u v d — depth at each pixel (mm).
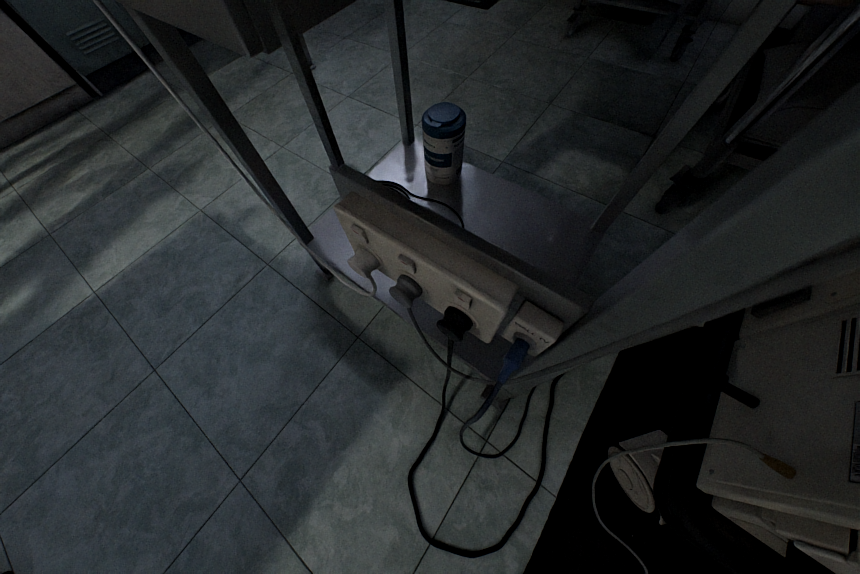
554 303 265
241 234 1010
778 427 354
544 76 1315
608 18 1515
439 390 721
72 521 651
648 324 189
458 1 1737
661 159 512
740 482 358
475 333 362
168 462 692
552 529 579
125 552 617
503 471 633
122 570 603
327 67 1499
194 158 1230
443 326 324
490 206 770
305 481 652
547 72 1328
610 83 1253
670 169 1000
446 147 708
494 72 1361
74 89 1457
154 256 994
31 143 1378
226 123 465
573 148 1084
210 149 1250
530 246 702
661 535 562
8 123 1351
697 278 144
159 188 1157
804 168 94
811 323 390
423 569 569
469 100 1273
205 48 1709
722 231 122
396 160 882
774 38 938
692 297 154
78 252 1029
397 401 717
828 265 85
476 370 579
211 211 1074
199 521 633
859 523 253
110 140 1340
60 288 960
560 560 556
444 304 350
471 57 1438
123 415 751
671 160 1019
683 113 449
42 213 1140
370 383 742
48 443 733
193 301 897
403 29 659
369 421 700
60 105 1446
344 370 762
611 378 701
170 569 598
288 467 668
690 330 738
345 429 696
